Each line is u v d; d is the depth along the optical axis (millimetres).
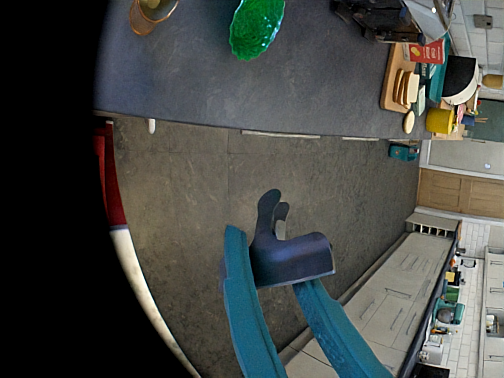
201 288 318
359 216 2375
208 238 505
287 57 318
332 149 1849
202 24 130
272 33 269
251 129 253
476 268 4078
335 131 504
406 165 3959
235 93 214
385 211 3146
